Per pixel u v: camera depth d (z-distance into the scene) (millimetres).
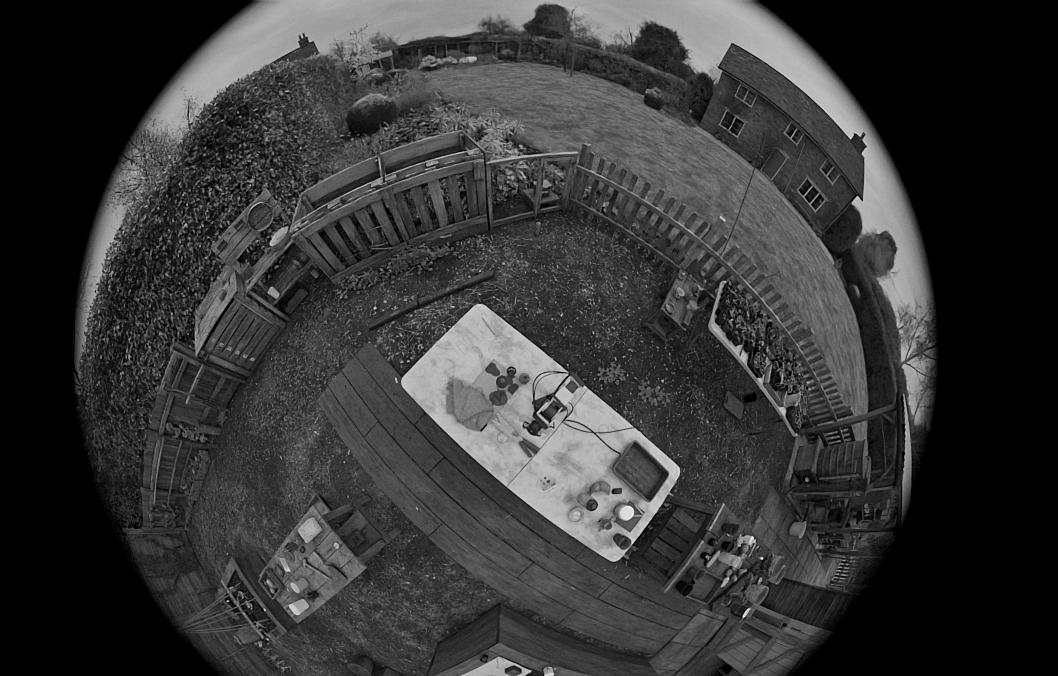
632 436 1333
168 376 882
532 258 2688
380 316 2401
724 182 4097
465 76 6332
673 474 1234
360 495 1810
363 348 2312
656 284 2611
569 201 2810
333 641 992
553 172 3021
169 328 1238
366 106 3090
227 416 1946
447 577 1568
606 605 1409
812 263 3412
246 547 1305
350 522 1465
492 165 2187
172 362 920
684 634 1030
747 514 1583
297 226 1571
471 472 1933
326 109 3263
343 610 1263
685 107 6685
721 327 1586
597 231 2882
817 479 1161
